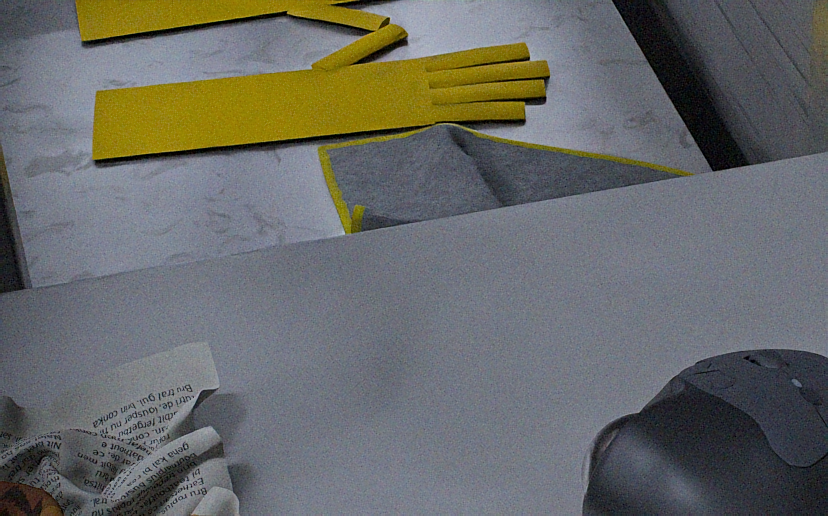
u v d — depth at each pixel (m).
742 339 0.654
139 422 0.619
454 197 1.253
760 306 0.668
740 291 0.675
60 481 0.583
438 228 0.709
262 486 0.603
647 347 0.652
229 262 0.695
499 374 0.643
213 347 0.658
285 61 1.414
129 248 1.237
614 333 0.658
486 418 0.626
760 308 0.667
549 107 1.356
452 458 0.611
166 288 0.684
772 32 1.328
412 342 0.657
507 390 0.636
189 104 1.356
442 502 0.595
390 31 1.428
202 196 1.281
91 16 1.458
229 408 0.633
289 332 0.663
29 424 0.626
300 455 0.614
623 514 0.540
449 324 0.664
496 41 1.429
